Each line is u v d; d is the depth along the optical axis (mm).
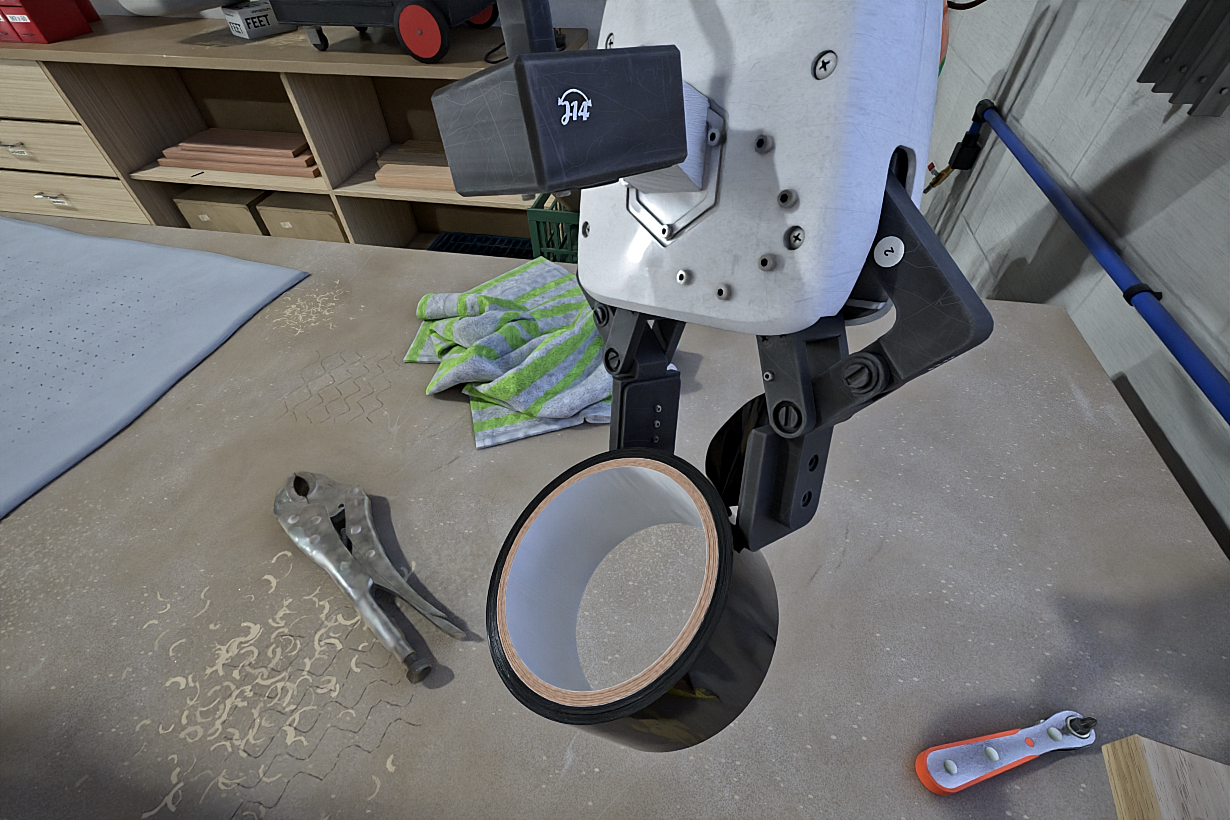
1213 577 427
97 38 1783
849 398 138
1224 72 587
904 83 118
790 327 129
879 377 131
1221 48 607
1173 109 736
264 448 540
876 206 123
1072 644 393
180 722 370
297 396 591
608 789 338
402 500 493
